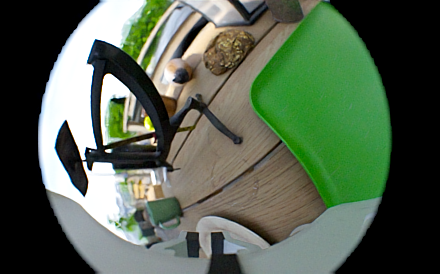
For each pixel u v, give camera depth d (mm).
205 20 528
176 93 300
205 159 188
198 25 547
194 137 214
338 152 50
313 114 73
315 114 71
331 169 54
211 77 190
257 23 109
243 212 127
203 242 160
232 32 116
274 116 102
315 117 71
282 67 91
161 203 227
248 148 133
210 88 190
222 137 164
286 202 89
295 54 75
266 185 111
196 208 203
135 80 72
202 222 162
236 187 140
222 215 153
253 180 124
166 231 2754
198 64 230
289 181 92
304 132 81
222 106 167
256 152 125
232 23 139
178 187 260
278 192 99
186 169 232
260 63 119
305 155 75
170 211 224
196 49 251
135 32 970
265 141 117
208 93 193
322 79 58
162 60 604
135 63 60
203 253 183
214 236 53
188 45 716
